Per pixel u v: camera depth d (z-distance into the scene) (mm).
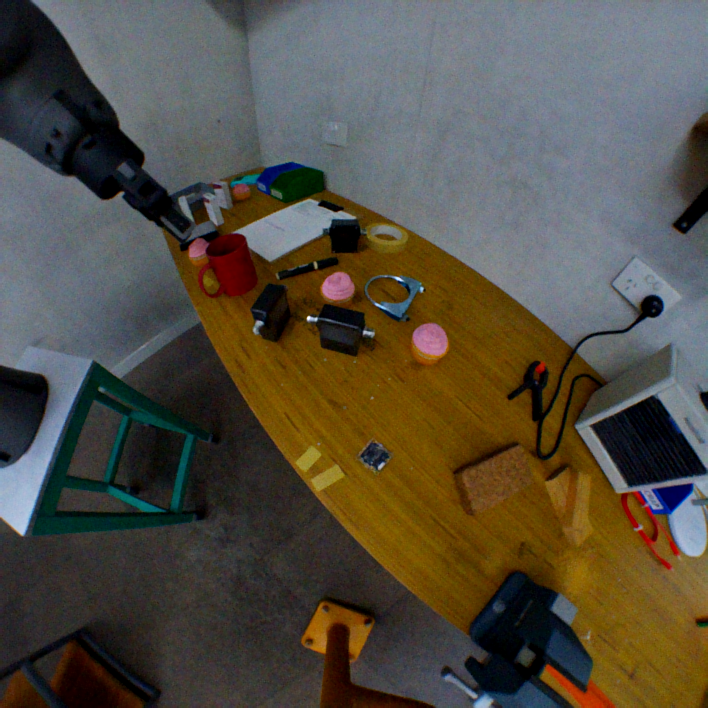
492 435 307
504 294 486
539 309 444
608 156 184
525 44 157
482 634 144
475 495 236
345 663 343
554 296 399
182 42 346
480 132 318
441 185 459
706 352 167
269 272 475
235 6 336
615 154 175
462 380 357
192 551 657
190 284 451
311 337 388
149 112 458
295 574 670
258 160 925
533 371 352
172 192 749
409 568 210
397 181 537
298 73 470
